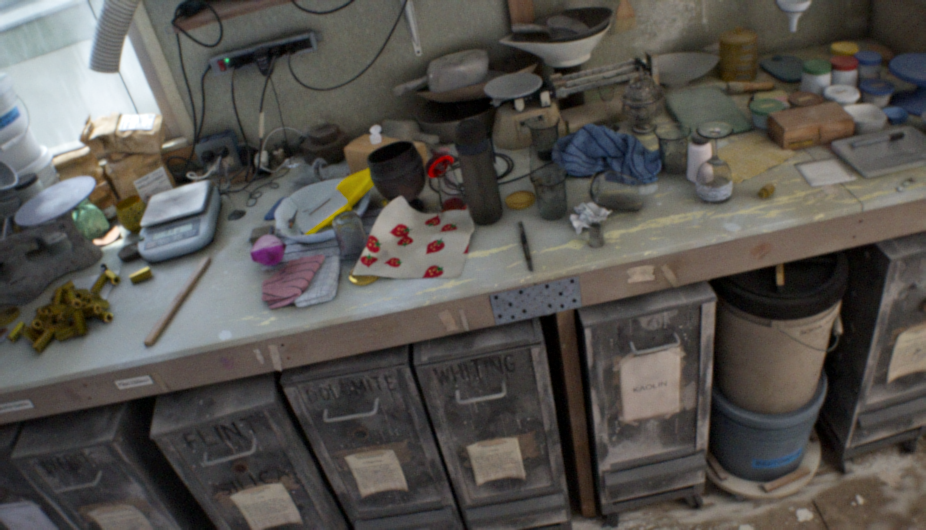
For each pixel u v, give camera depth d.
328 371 1.469
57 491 1.493
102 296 1.639
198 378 1.461
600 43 1.939
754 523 1.812
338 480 1.686
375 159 1.604
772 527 1.789
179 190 1.843
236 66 1.812
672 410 1.640
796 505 1.823
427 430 1.589
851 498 1.795
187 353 1.413
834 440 1.855
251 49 1.829
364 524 1.782
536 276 1.372
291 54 1.813
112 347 1.463
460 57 1.844
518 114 1.768
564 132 1.802
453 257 1.470
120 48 1.691
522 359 1.466
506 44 1.921
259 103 1.959
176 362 1.430
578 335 1.627
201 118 1.939
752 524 1.810
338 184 1.682
